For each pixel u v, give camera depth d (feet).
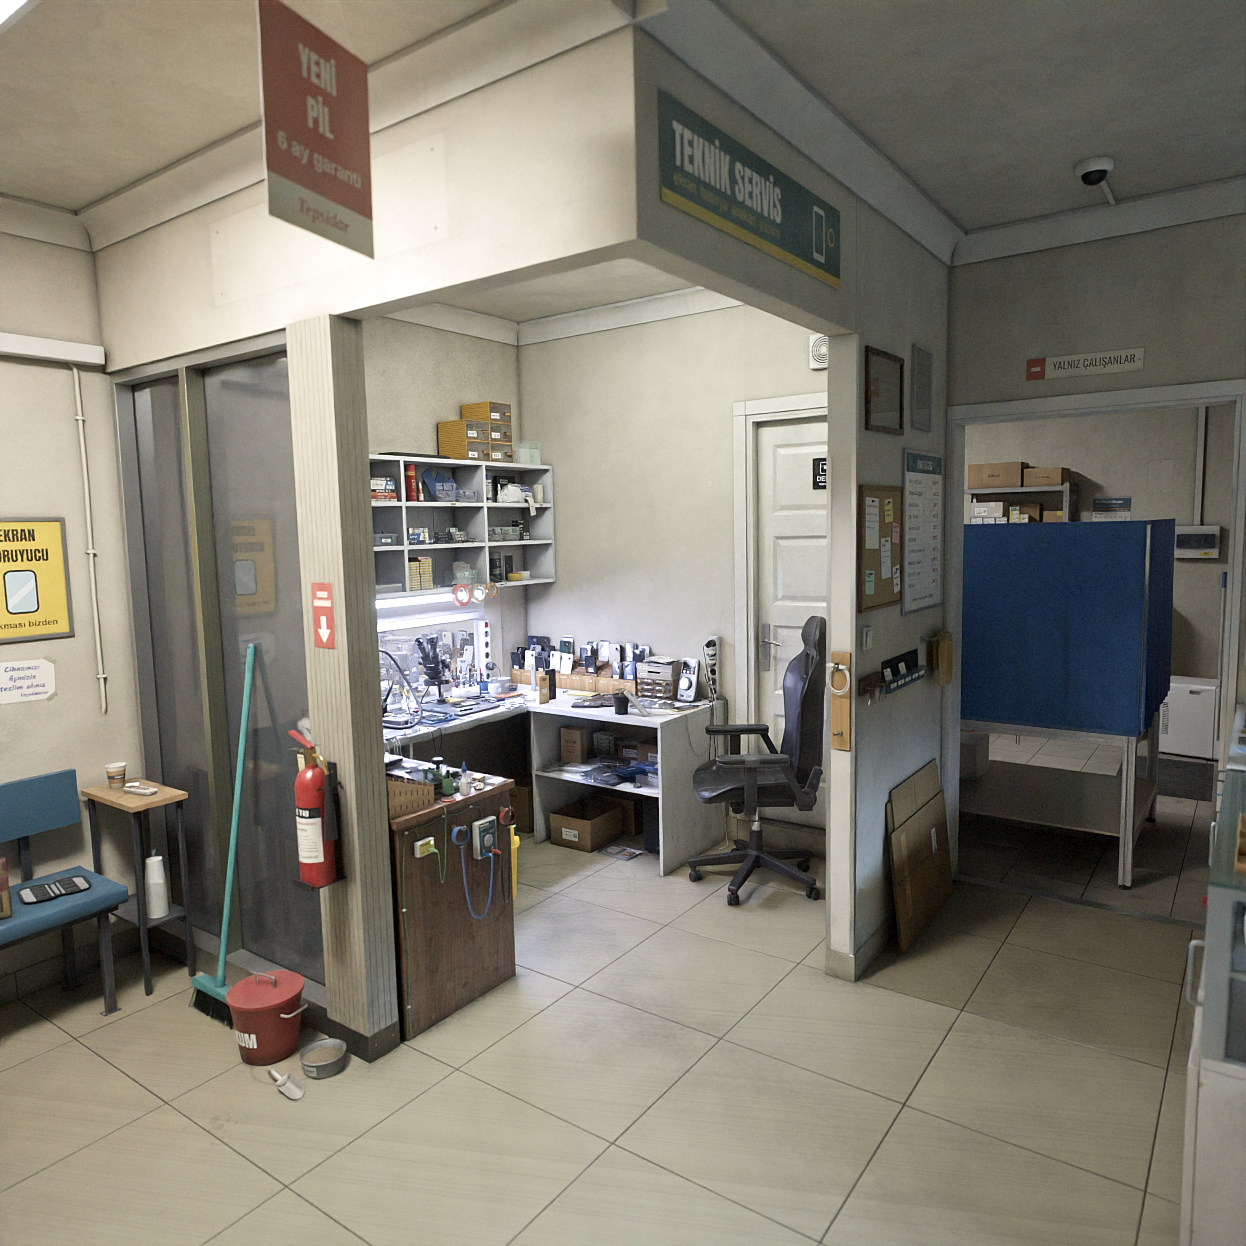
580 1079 8.897
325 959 9.525
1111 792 15.193
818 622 12.910
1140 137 9.213
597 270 13.544
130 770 11.699
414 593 14.467
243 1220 7.168
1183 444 21.667
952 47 7.368
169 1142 8.111
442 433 15.609
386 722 13.709
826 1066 9.014
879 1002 10.190
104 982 10.280
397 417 15.020
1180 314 11.033
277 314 9.016
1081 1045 9.273
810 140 8.597
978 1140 7.897
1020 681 13.577
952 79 7.905
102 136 8.642
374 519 14.617
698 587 15.474
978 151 9.471
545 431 17.130
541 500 17.111
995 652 13.702
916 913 11.772
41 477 10.703
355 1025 9.323
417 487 15.413
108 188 9.931
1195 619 21.877
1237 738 9.353
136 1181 7.629
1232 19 7.046
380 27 6.884
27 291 10.499
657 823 14.777
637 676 15.747
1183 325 11.026
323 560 8.871
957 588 13.149
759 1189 7.372
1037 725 13.535
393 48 7.187
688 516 15.452
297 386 8.835
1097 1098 8.424
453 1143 8.010
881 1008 10.063
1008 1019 9.783
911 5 6.753
